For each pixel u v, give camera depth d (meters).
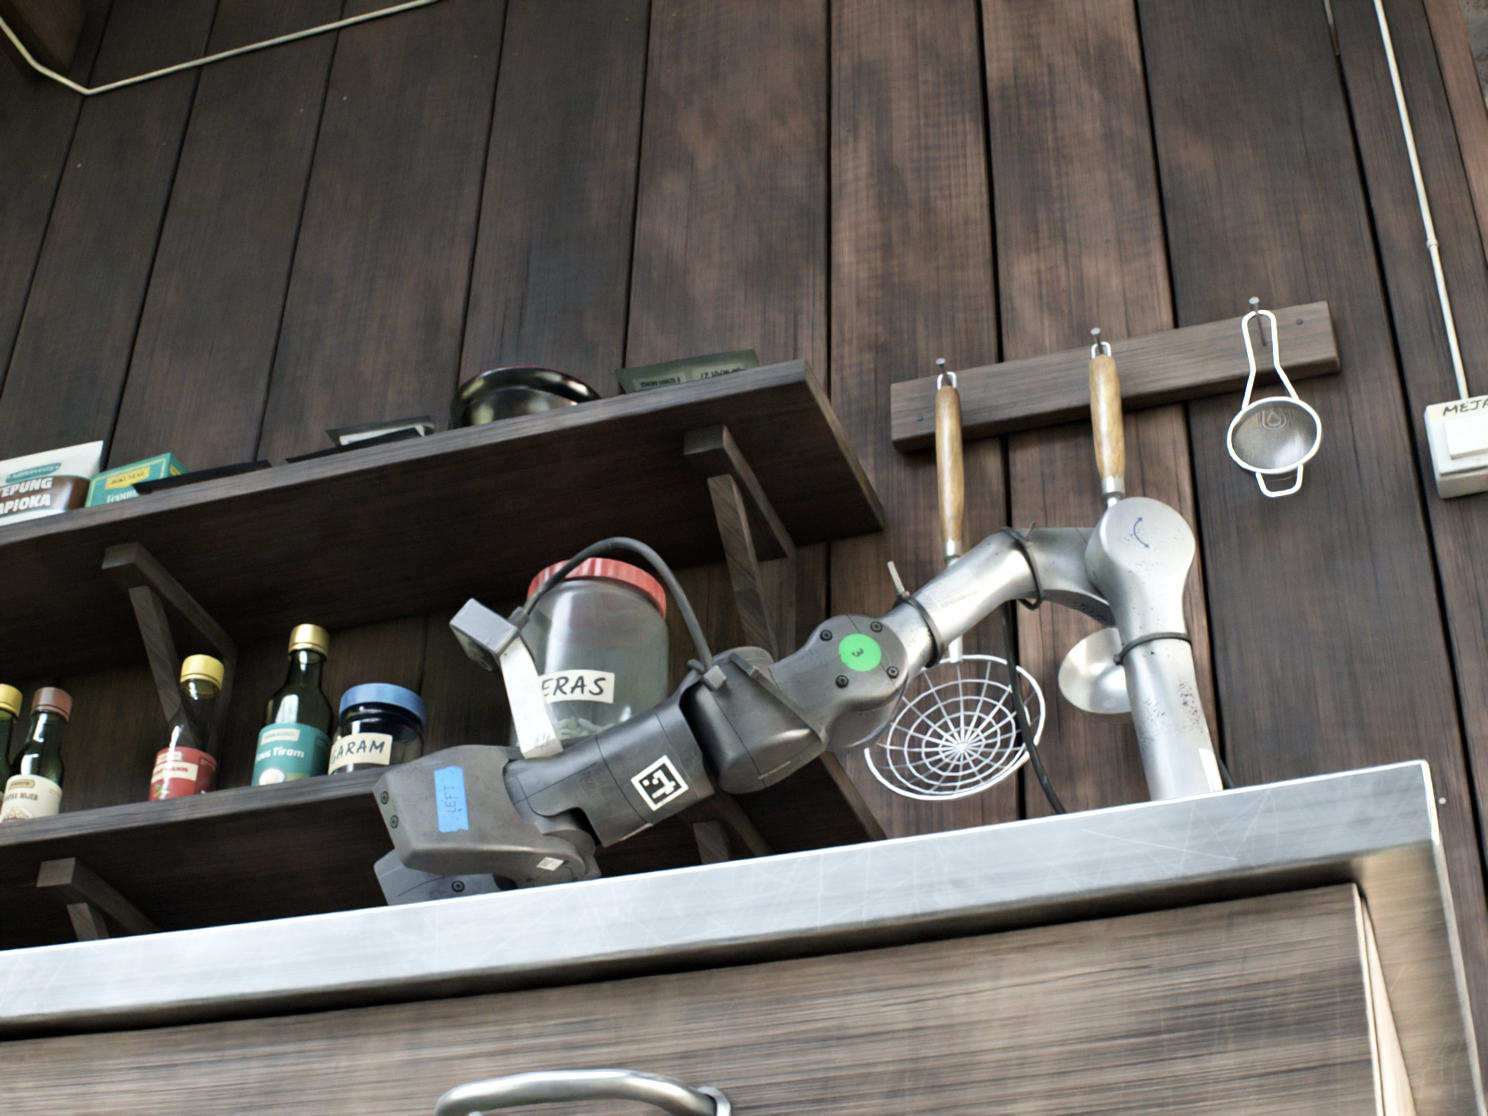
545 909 0.879
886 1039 0.813
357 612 1.932
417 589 1.900
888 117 2.076
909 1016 0.815
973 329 1.901
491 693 1.862
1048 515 1.770
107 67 2.567
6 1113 0.927
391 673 1.910
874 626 1.416
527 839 1.347
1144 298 1.856
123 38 2.589
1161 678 1.447
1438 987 0.867
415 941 0.892
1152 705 1.441
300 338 2.184
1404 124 1.855
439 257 2.179
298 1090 0.885
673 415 1.698
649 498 1.785
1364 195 2.016
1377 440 1.703
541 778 1.379
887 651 1.408
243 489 1.798
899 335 1.925
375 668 1.919
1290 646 1.632
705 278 2.041
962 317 1.912
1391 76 1.897
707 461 1.705
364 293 2.188
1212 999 0.778
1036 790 1.640
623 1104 0.834
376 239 2.226
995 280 1.936
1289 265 1.824
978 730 1.639
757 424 1.704
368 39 2.416
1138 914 0.806
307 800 1.601
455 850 1.321
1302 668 1.619
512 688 1.413
